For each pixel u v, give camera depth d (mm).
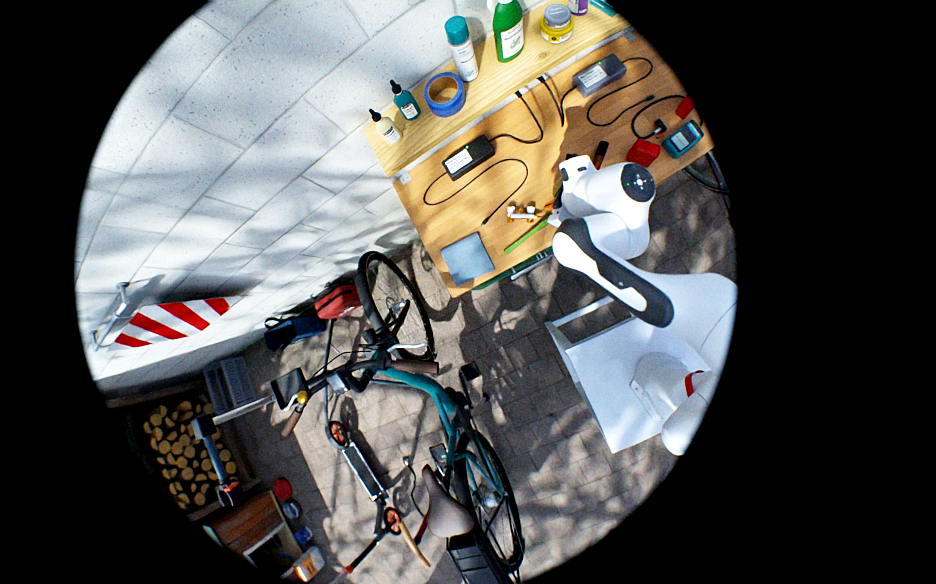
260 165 767
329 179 971
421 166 1127
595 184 498
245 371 2509
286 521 2309
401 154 773
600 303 1467
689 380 581
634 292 388
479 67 708
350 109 741
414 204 1128
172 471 1920
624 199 447
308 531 2187
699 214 1396
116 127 454
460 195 1064
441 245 1079
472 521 929
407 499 1920
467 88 716
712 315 300
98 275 777
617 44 876
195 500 1916
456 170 1025
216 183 743
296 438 2297
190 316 1232
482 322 1818
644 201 437
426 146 741
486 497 1347
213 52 452
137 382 1949
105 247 704
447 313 1902
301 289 1840
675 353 793
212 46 441
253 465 2471
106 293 876
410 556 1879
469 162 1010
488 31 685
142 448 1971
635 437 815
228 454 2412
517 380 1720
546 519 1582
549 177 954
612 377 859
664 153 820
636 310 392
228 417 1146
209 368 2473
